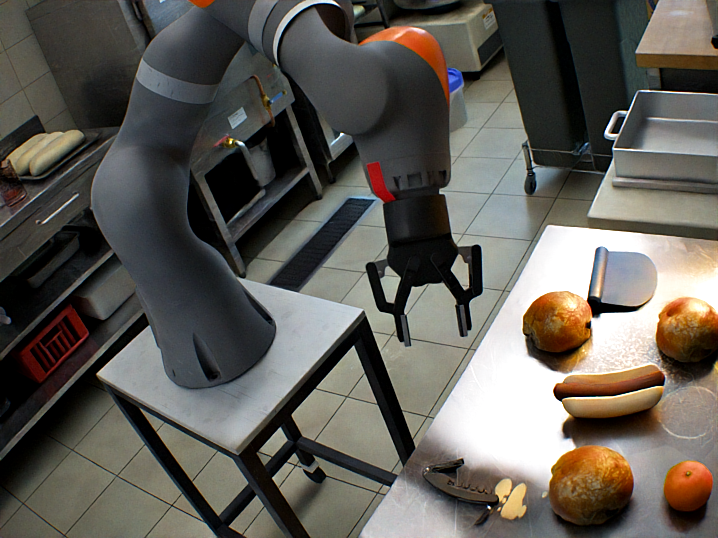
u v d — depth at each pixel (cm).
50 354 249.1
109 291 269.1
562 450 81.8
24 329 230.0
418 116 76.2
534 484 79.1
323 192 350.2
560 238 116.8
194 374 126.9
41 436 257.3
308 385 124.1
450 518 79.1
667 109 154.8
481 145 340.7
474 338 231.9
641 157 135.6
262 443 117.3
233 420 118.2
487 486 81.3
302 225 329.5
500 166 318.5
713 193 128.0
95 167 242.7
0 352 222.3
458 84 350.9
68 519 215.0
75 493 225.0
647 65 171.2
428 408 212.8
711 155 125.3
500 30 254.4
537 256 114.8
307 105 327.3
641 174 138.0
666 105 154.4
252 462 115.8
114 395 142.9
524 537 73.4
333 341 127.7
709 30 171.1
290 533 126.4
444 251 81.0
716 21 158.4
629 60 235.7
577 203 275.8
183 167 118.2
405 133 76.4
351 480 198.4
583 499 69.8
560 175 296.7
